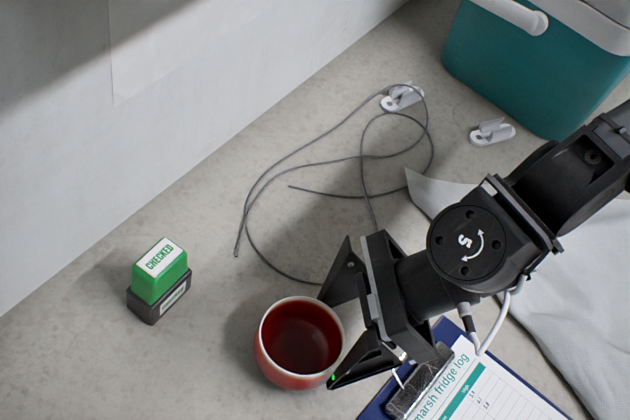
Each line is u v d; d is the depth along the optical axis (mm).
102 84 556
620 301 790
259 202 777
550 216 539
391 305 563
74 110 547
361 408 661
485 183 859
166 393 634
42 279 667
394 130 882
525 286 768
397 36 992
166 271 622
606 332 756
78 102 545
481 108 938
